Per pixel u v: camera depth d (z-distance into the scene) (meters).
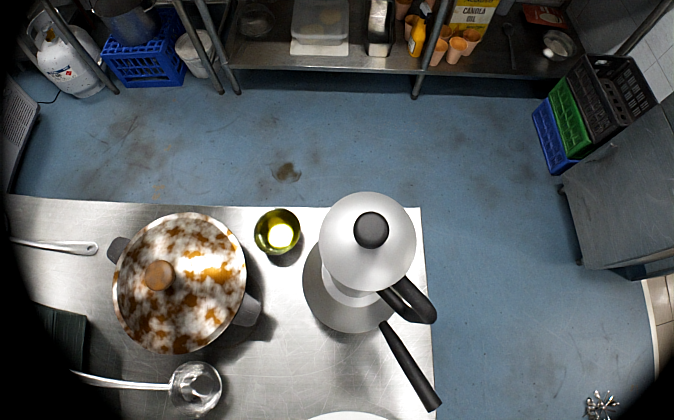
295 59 1.516
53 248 0.448
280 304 0.455
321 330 0.443
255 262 0.480
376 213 0.191
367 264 0.197
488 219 1.477
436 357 1.197
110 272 0.451
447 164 1.595
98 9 1.341
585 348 1.230
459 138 1.671
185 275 0.382
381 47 1.497
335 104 1.714
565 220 1.499
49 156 1.446
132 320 0.363
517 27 1.749
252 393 0.398
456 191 1.531
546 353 1.219
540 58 1.648
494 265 1.380
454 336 1.237
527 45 1.686
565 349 1.228
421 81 1.616
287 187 1.479
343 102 1.724
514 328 1.261
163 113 1.613
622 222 1.092
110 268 0.453
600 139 1.255
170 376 0.396
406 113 1.721
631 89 1.366
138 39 1.439
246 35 1.568
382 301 0.382
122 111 1.600
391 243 0.204
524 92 1.854
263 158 1.537
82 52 1.345
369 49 1.512
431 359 0.435
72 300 0.423
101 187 1.402
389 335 0.369
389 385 0.416
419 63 1.561
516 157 1.643
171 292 0.371
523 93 1.850
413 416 0.399
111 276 0.448
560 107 1.523
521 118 1.763
